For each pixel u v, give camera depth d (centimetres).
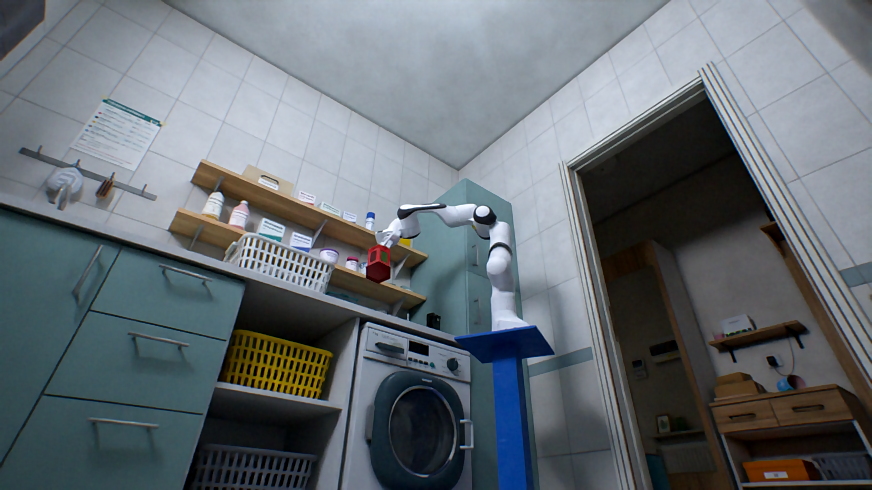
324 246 260.6
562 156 284.8
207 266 153.6
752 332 289.2
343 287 254.1
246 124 264.3
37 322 119.7
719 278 334.5
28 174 182.6
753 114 194.0
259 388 166.1
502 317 184.4
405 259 281.8
